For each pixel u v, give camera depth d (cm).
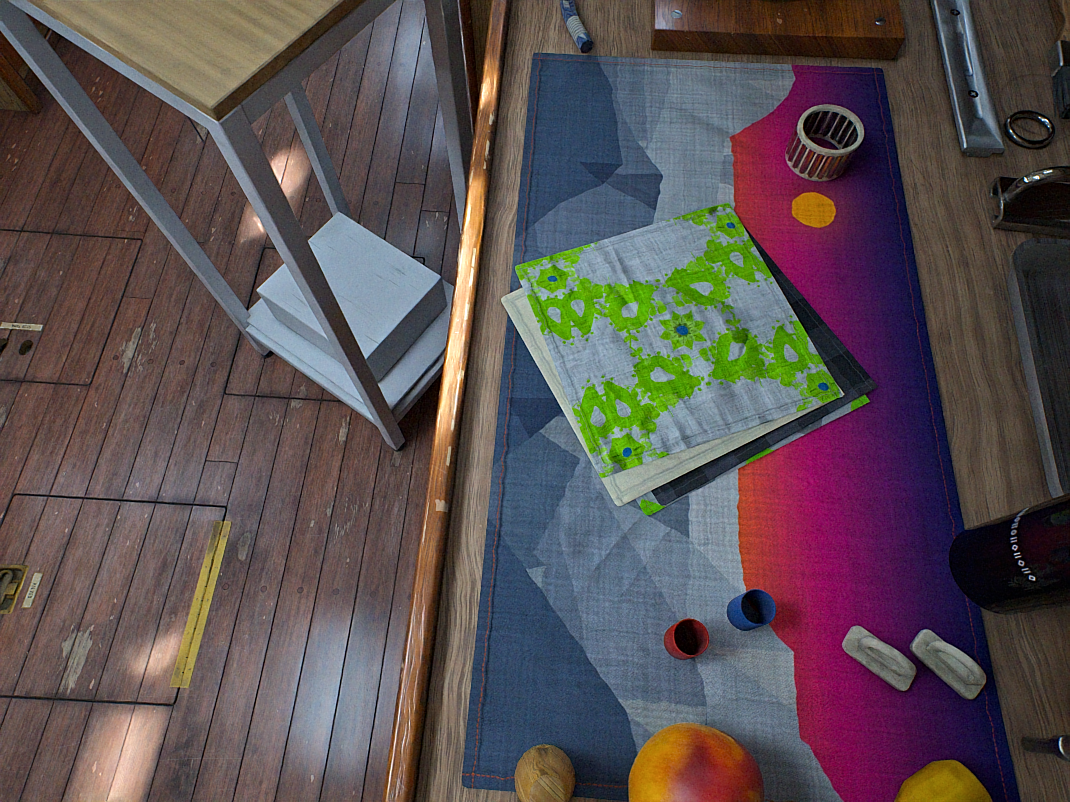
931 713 41.6
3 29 78.6
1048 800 40.1
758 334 51.4
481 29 146.3
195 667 125.2
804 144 55.6
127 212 165.6
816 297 53.2
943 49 62.7
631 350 50.9
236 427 143.7
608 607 44.0
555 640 43.2
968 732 41.3
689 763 34.7
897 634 43.4
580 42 63.0
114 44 62.8
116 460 140.8
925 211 56.7
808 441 48.5
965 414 49.6
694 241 54.8
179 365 149.4
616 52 64.0
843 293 53.4
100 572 131.9
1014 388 50.4
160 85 62.8
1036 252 52.7
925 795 37.5
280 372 148.9
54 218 164.7
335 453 141.4
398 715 40.1
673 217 56.3
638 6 66.4
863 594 44.4
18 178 169.3
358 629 127.7
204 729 121.2
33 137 174.5
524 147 59.2
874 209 56.6
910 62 63.4
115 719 121.9
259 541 134.2
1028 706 42.0
